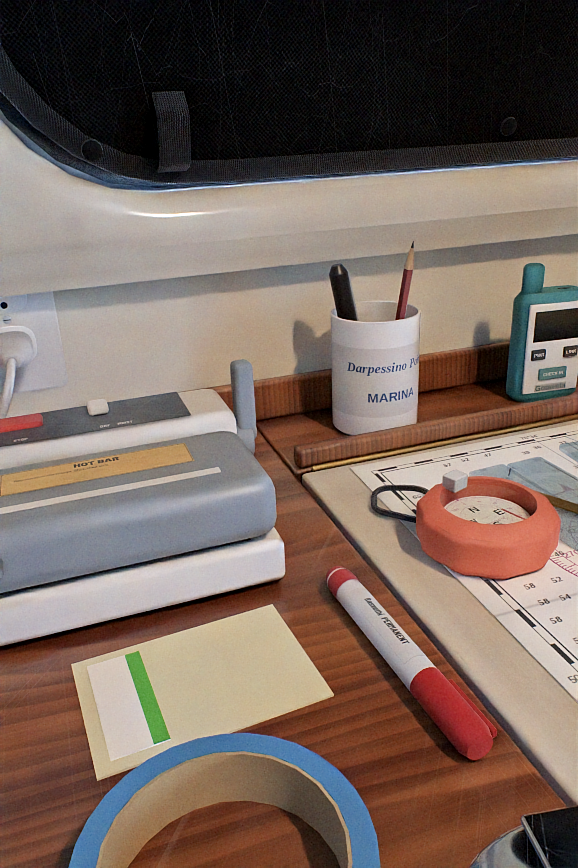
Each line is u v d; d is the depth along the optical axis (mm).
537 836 177
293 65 504
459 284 642
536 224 618
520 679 321
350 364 546
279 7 478
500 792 268
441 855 246
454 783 273
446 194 576
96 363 561
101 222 495
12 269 492
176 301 564
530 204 604
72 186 486
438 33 524
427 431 548
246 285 578
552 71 572
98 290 541
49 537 334
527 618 357
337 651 343
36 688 329
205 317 576
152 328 565
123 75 472
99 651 351
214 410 438
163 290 557
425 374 648
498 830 254
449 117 568
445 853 247
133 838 248
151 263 523
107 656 346
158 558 366
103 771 284
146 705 314
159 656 344
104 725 304
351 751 289
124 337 561
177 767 256
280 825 260
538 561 384
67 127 480
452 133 578
